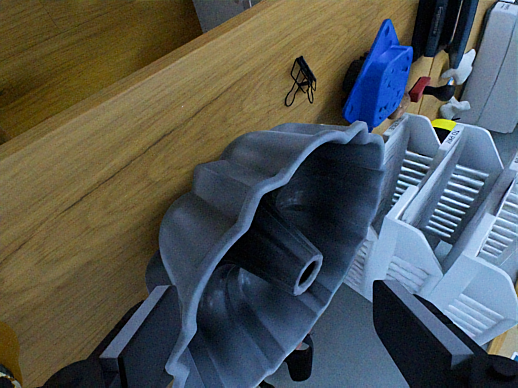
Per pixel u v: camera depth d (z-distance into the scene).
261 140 0.165
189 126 0.185
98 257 0.180
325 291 0.311
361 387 0.514
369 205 0.282
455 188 0.518
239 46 0.186
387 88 0.284
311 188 0.318
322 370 0.549
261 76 0.212
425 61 0.467
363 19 0.278
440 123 0.663
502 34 0.625
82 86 0.730
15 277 0.149
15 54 0.612
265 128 0.243
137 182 0.175
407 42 0.380
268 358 0.270
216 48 0.174
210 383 0.205
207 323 0.269
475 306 0.341
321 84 0.276
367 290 0.559
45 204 0.143
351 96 0.277
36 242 0.149
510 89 0.686
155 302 0.085
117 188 0.168
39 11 0.609
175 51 0.175
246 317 0.299
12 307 0.154
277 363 0.266
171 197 0.201
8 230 0.137
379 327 0.090
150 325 0.077
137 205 0.183
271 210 0.242
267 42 0.202
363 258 0.480
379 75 0.266
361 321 0.591
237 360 0.251
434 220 0.611
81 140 0.142
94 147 0.148
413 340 0.068
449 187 0.527
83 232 0.165
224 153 0.185
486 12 0.639
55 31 0.644
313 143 0.132
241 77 0.198
